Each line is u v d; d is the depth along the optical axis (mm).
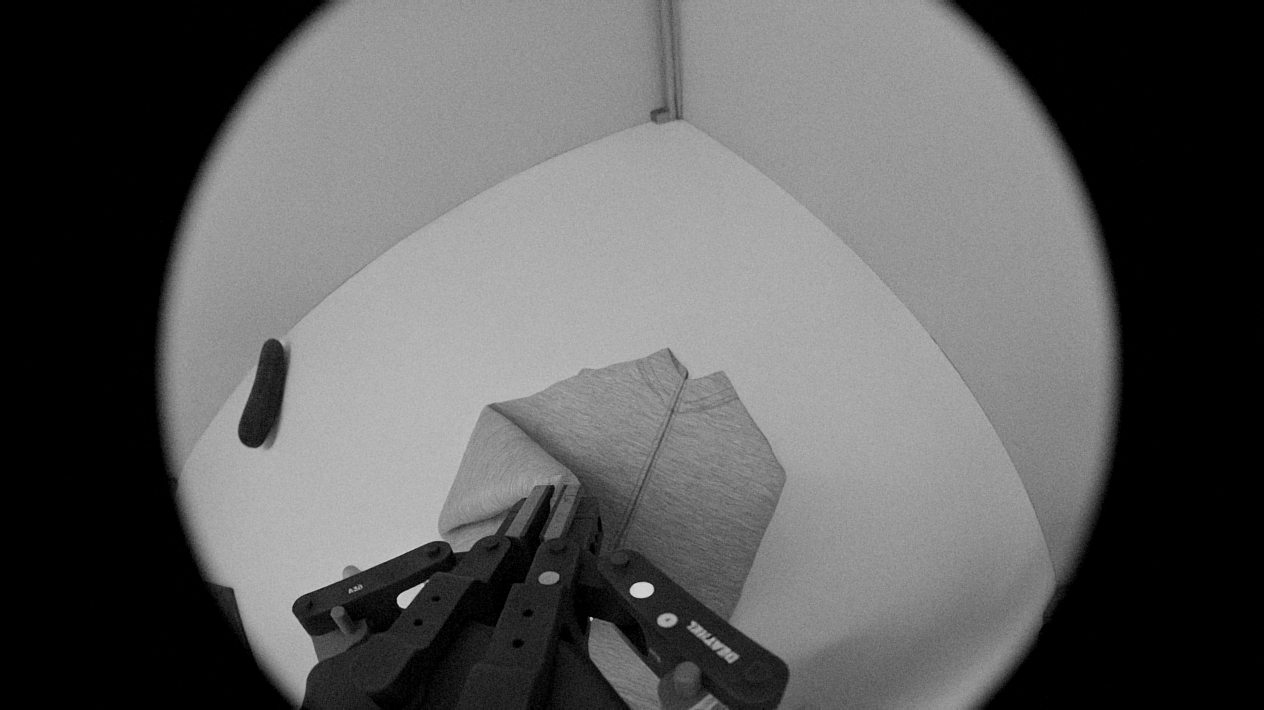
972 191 169
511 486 158
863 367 275
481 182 403
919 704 144
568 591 79
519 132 375
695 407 259
